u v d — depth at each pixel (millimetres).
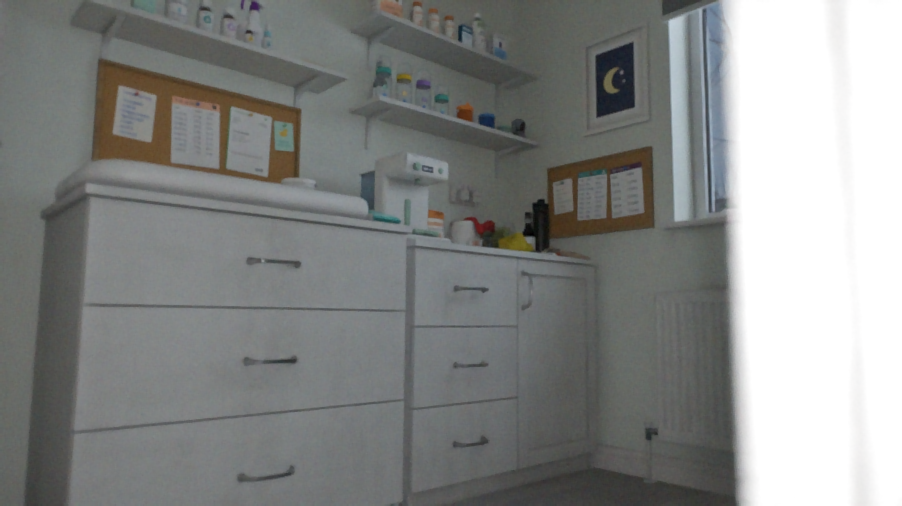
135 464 1373
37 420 1580
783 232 242
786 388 237
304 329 1668
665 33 2528
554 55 2950
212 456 1484
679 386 2298
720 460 2237
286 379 1623
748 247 251
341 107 2399
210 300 1507
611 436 2571
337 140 2376
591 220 2708
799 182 239
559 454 2405
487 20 2984
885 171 223
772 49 250
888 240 221
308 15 2331
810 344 232
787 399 236
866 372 222
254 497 1545
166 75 1955
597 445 2605
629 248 2575
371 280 1822
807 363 232
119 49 1885
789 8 246
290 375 1632
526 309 2337
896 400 215
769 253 245
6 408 1639
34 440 1589
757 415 244
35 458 1563
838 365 225
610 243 2645
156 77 1938
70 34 1801
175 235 1464
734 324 2162
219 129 2060
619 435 2544
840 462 222
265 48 2023
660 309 2377
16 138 1696
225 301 1531
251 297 1576
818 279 231
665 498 2151
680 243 2412
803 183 238
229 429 1516
